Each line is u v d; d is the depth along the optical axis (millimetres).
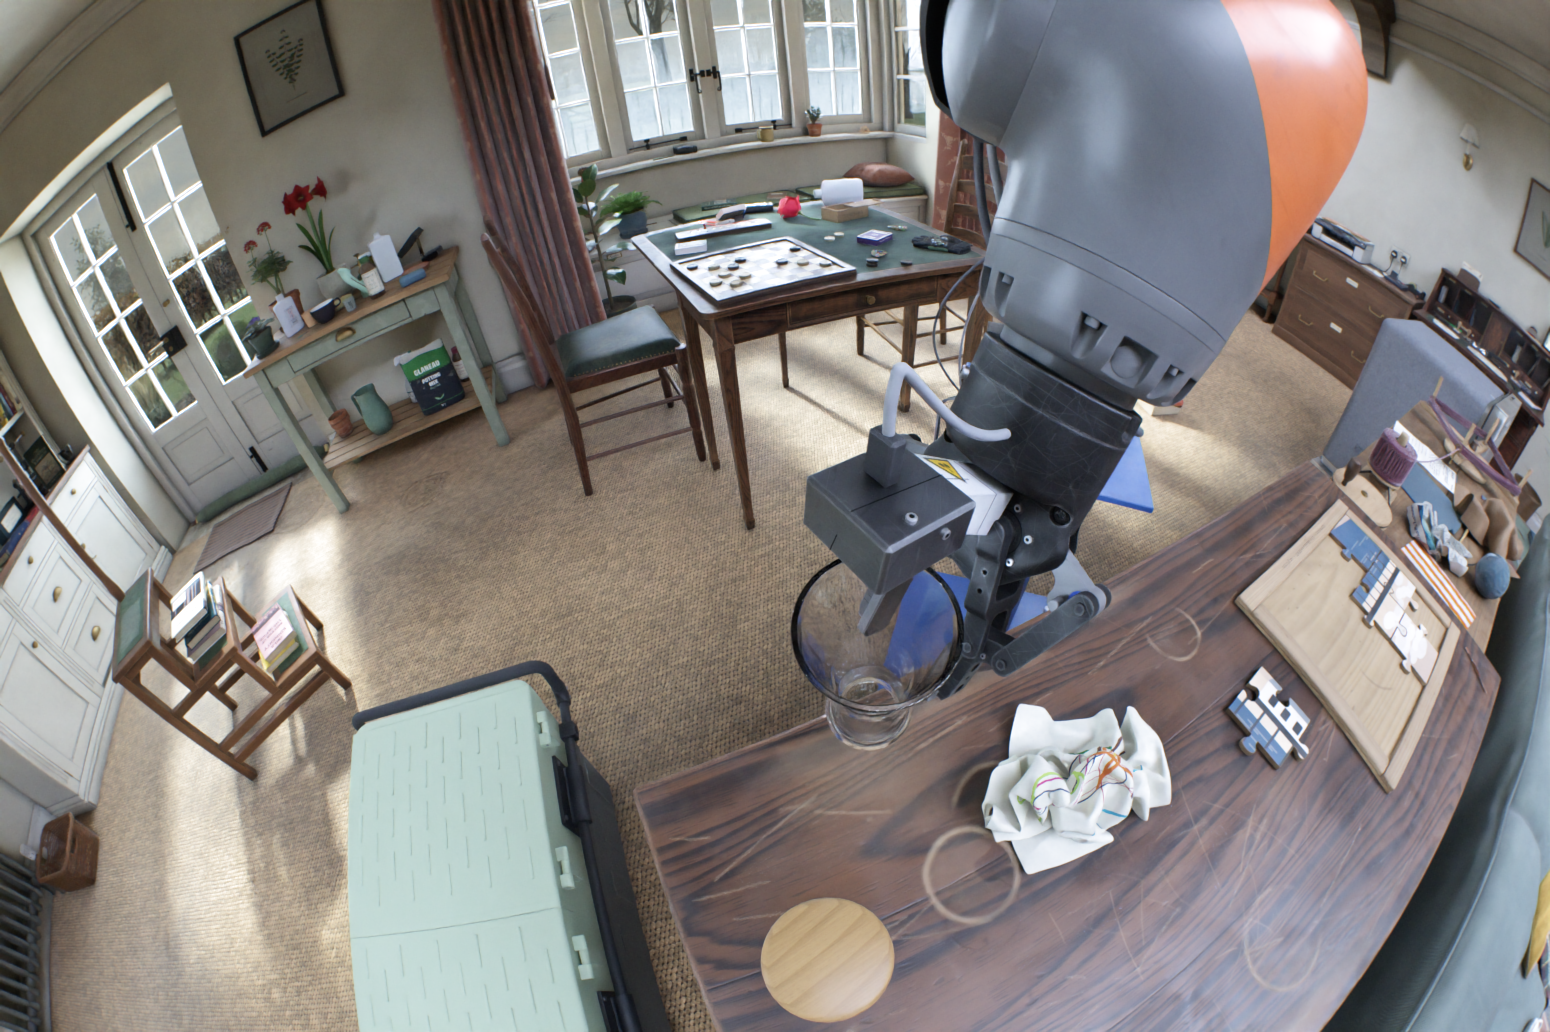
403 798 745
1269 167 95
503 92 1504
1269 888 260
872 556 174
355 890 641
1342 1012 231
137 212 1201
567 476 2019
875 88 2701
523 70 1449
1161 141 107
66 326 1227
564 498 1936
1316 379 2198
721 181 2895
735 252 1419
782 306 1251
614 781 1248
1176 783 332
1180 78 90
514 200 1845
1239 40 72
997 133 155
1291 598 411
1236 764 329
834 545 191
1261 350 2399
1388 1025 154
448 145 1644
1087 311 152
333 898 1043
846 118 2853
